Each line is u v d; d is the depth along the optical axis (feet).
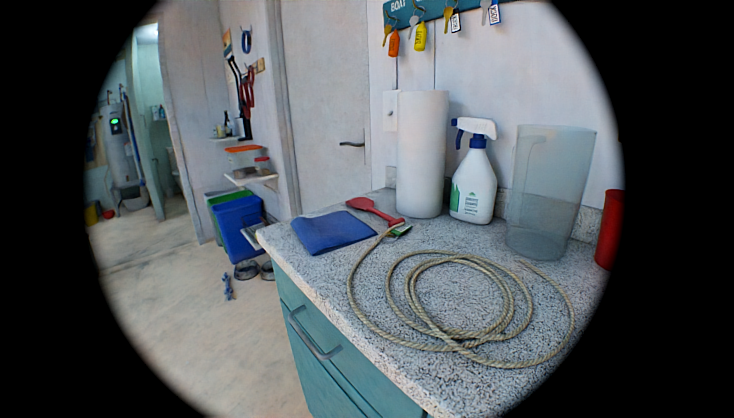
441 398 0.618
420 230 1.617
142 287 5.210
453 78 1.792
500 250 1.327
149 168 8.412
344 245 1.471
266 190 6.016
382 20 2.150
